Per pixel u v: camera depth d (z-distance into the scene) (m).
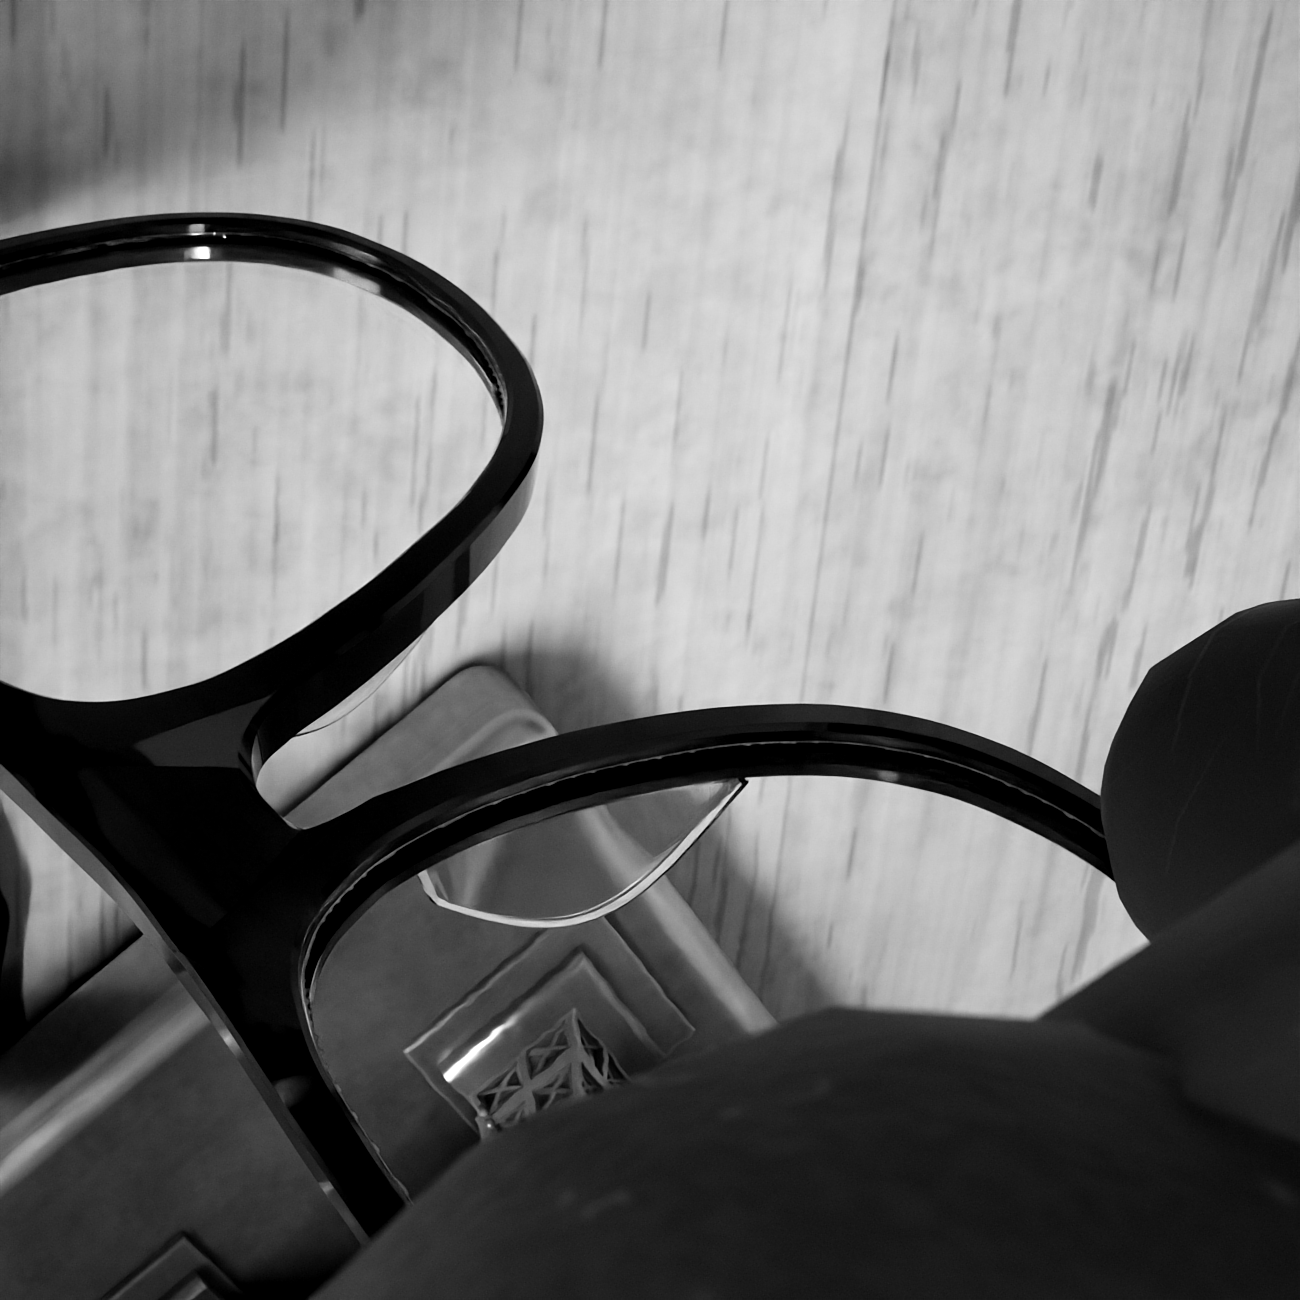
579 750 0.182
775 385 0.273
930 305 0.275
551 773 0.182
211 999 0.171
